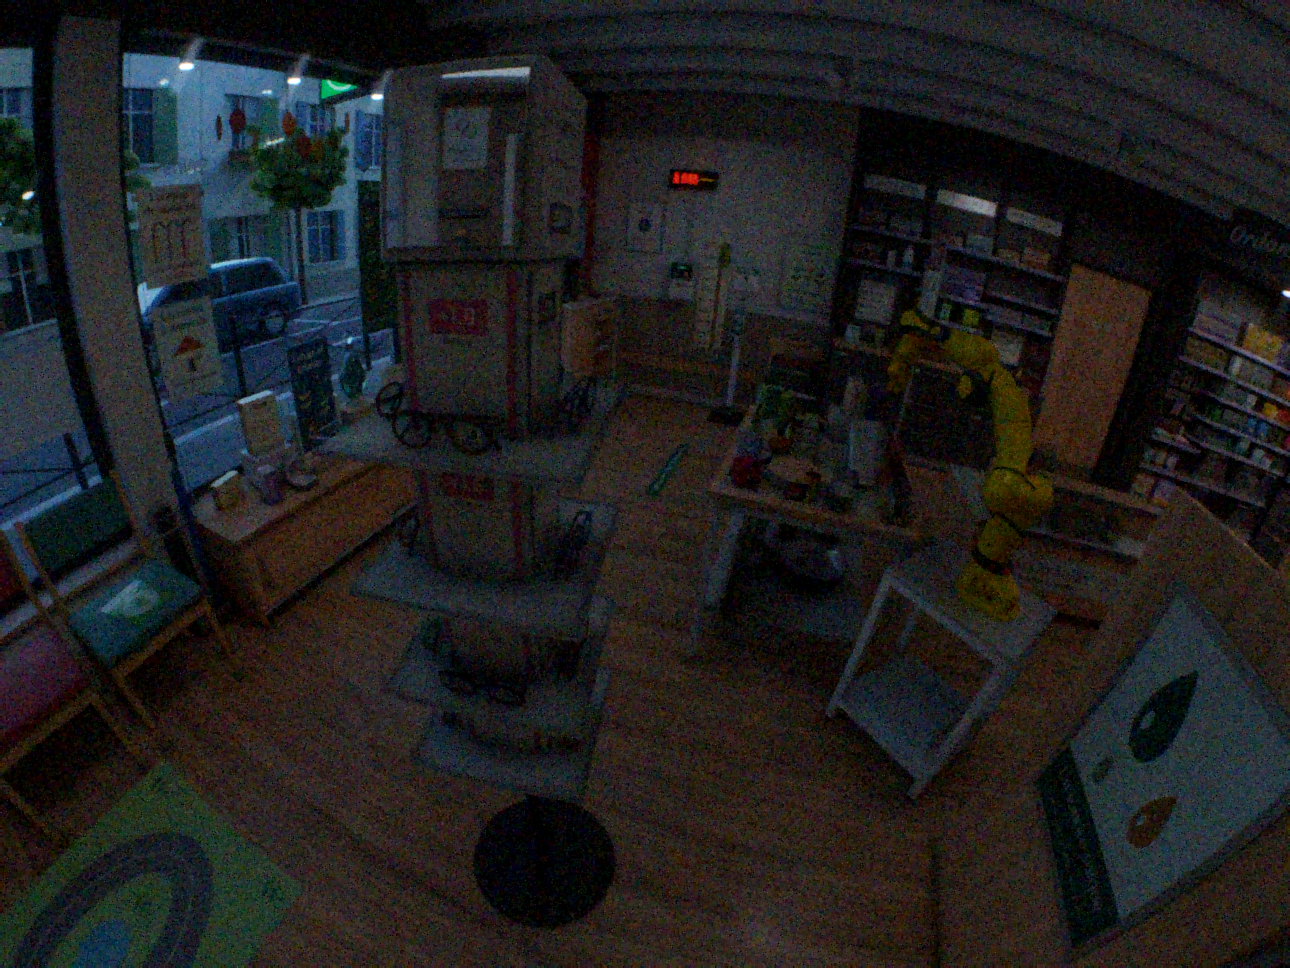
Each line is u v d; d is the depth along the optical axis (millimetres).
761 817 1396
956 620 1243
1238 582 497
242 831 1059
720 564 2143
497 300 474
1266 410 2658
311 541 2011
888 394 3874
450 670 687
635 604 2287
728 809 1420
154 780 1081
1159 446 3496
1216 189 1903
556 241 499
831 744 1657
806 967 970
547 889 1130
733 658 2031
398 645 1883
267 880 960
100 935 612
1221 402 3081
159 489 1517
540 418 588
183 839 962
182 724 1300
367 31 1753
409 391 528
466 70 361
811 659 2046
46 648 922
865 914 1095
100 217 1018
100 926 632
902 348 1682
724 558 2184
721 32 2176
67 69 687
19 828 708
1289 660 365
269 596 1804
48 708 783
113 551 1379
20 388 960
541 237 450
